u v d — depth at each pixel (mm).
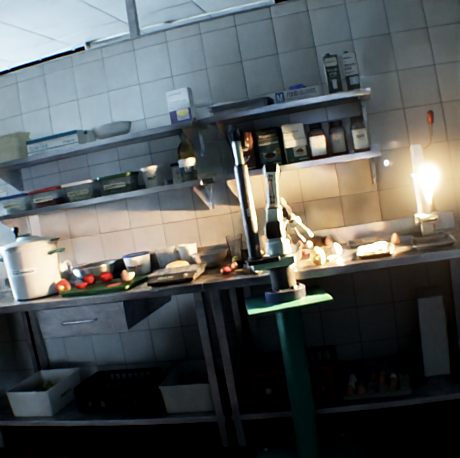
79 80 3399
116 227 3451
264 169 2553
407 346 3140
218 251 3228
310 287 2612
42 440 3247
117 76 3341
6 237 3640
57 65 3421
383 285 3133
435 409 2820
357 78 2859
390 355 3168
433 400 2477
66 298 2818
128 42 3302
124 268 3448
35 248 2934
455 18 2877
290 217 2782
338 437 2710
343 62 2868
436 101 2956
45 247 2978
